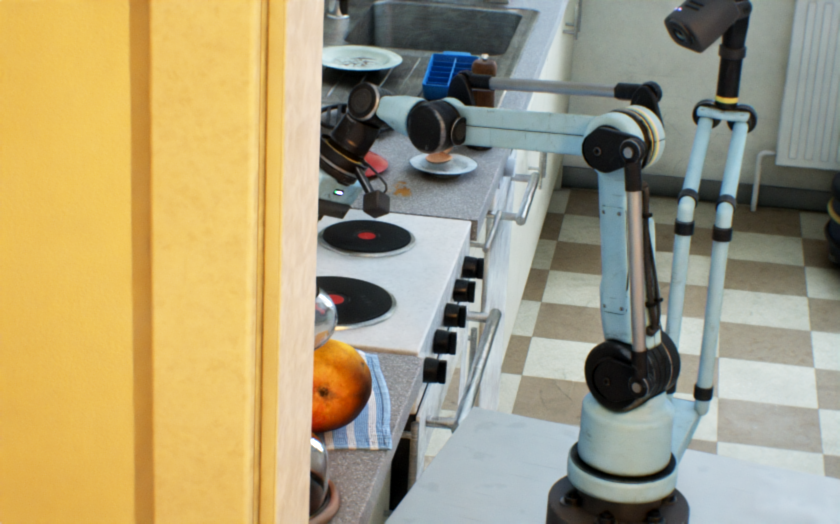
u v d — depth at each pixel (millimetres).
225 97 1062
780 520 2079
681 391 4588
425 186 3195
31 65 1092
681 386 4616
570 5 5421
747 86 5818
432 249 2905
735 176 2114
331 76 3838
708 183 5943
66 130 1104
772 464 4240
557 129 1942
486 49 4472
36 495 1204
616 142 1825
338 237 2912
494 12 4442
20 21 1083
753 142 5882
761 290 5252
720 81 2250
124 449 1180
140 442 1176
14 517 1213
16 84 1098
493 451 2203
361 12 4348
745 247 5576
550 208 5821
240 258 1099
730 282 5299
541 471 2161
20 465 1197
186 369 1133
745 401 4552
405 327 2609
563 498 2004
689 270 5372
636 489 1936
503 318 4103
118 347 1153
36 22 1082
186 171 1084
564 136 1938
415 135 2028
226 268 1103
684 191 2074
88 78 1089
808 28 5621
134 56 1079
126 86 1087
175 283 1112
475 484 2123
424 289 2746
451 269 2831
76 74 1090
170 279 1112
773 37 5747
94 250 1131
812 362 4795
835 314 5111
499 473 2151
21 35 1086
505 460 2183
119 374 1160
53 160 1113
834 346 4901
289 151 1115
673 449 2038
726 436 4364
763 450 4305
